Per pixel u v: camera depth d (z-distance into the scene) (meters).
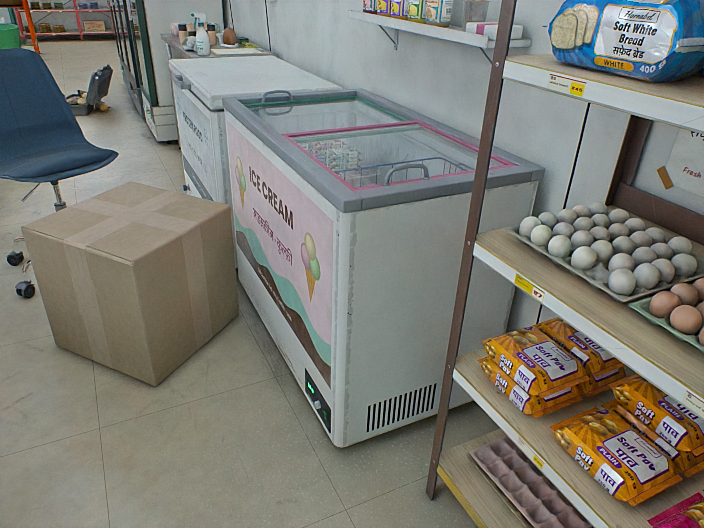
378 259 1.324
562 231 1.057
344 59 2.484
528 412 1.123
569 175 1.428
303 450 1.669
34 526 1.421
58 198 2.423
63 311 1.928
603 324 0.862
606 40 0.797
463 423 1.787
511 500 1.294
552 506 1.305
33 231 1.796
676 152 1.152
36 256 1.848
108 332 1.860
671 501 0.969
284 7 3.031
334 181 1.304
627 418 1.083
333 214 1.266
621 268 0.947
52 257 1.806
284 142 1.571
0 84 2.320
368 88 2.331
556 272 1.005
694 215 1.127
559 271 1.009
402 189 1.271
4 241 2.810
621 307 0.907
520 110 1.543
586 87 0.791
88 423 1.739
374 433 1.643
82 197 3.347
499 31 0.931
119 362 1.917
